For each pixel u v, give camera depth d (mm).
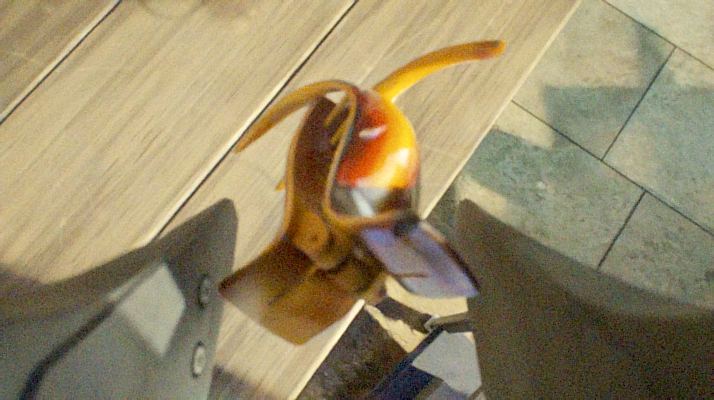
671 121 1433
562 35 1481
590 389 75
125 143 465
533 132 1411
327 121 148
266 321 137
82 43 486
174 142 467
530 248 105
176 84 480
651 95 1448
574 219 1360
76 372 68
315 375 1248
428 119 481
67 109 471
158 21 494
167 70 483
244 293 129
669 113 1438
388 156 139
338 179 126
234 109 476
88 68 480
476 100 487
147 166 461
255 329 433
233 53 489
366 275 129
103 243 445
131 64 483
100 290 80
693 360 54
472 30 504
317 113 161
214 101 478
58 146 463
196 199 456
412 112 482
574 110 1430
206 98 478
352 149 131
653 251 1347
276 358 428
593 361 73
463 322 874
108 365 76
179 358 107
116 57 484
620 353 66
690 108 1444
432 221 1344
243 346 430
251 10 500
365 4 506
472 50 151
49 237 444
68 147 463
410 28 502
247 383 423
